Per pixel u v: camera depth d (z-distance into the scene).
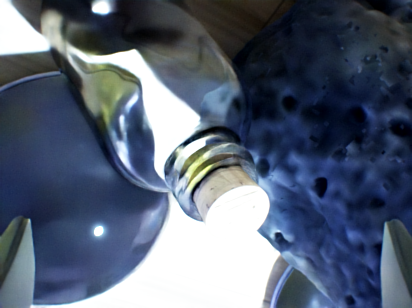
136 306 0.357
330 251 0.253
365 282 0.245
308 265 0.266
